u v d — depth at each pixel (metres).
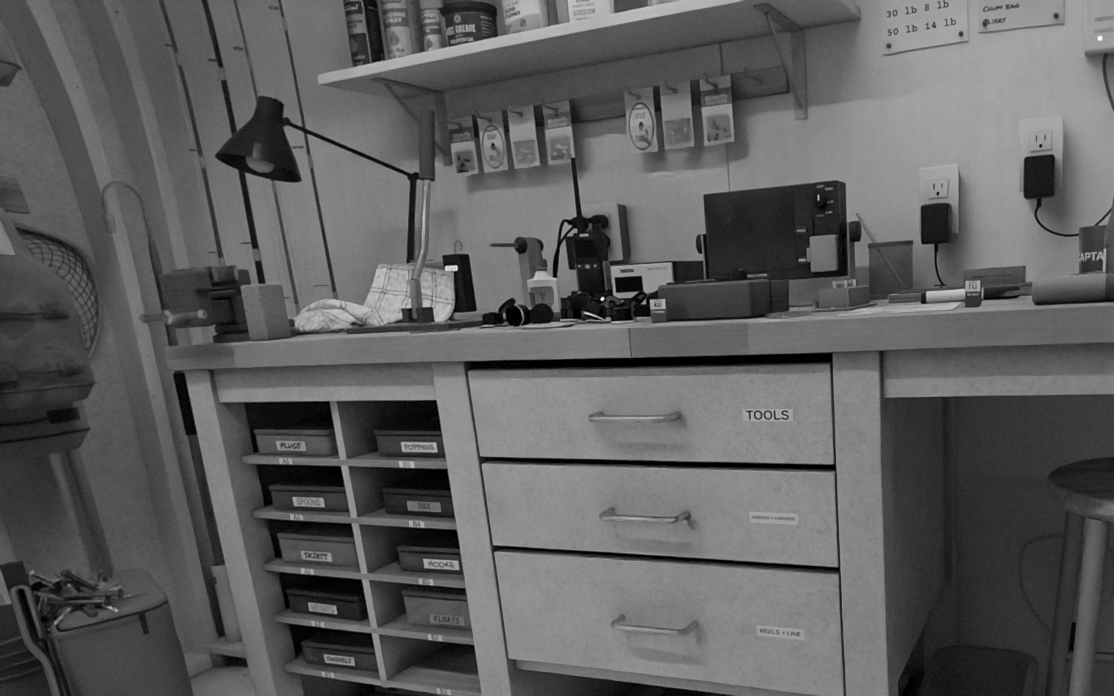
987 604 1.723
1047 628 1.642
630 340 1.135
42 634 1.334
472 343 1.227
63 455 2.103
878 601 1.121
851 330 1.024
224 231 2.212
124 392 2.228
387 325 1.440
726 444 1.146
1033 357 0.986
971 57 1.488
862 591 1.126
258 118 1.605
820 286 1.684
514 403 1.254
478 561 1.352
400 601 1.560
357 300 2.108
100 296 2.141
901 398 1.235
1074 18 1.416
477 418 1.285
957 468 1.675
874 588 1.118
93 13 2.128
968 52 1.488
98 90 2.164
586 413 1.214
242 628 1.600
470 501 1.327
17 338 1.697
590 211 1.770
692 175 1.722
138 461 2.268
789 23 1.521
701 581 1.215
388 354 1.287
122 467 2.230
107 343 2.186
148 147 2.184
